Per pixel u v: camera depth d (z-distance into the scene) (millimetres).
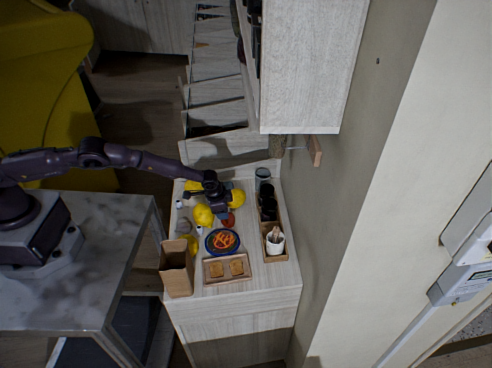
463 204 651
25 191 970
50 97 1568
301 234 1121
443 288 895
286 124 629
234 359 1542
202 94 1941
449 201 643
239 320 1232
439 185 596
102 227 1130
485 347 2068
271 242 1164
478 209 612
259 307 1188
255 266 1149
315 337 1049
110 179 2107
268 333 1397
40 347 1647
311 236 981
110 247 1082
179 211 1259
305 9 485
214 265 1105
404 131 476
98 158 781
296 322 1336
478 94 457
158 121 3115
